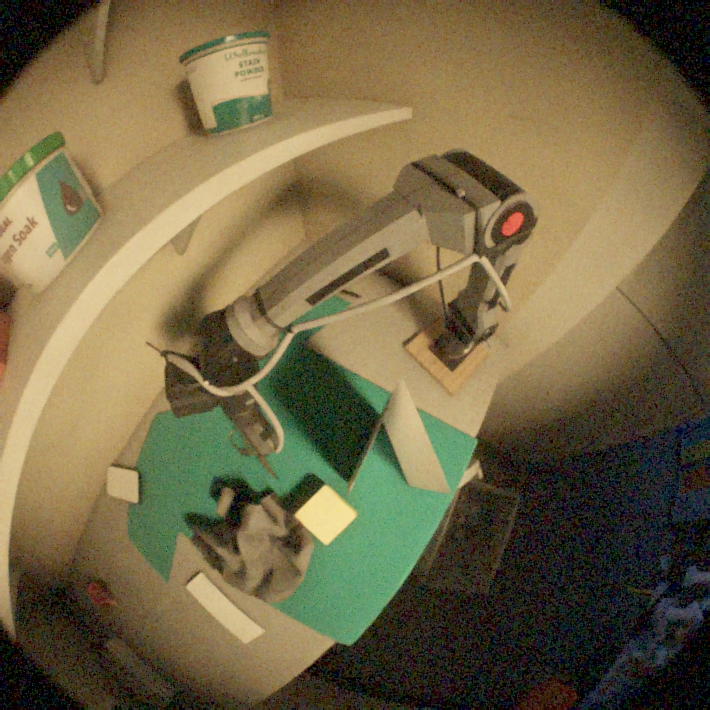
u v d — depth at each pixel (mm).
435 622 851
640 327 300
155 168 171
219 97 145
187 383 220
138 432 456
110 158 162
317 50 206
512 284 435
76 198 88
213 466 436
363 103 251
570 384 580
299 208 613
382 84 241
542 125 171
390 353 544
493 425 1086
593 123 112
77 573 237
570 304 365
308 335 561
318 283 174
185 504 397
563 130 155
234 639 266
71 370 261
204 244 430
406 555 368
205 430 466
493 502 1145
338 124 186
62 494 258
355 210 527
